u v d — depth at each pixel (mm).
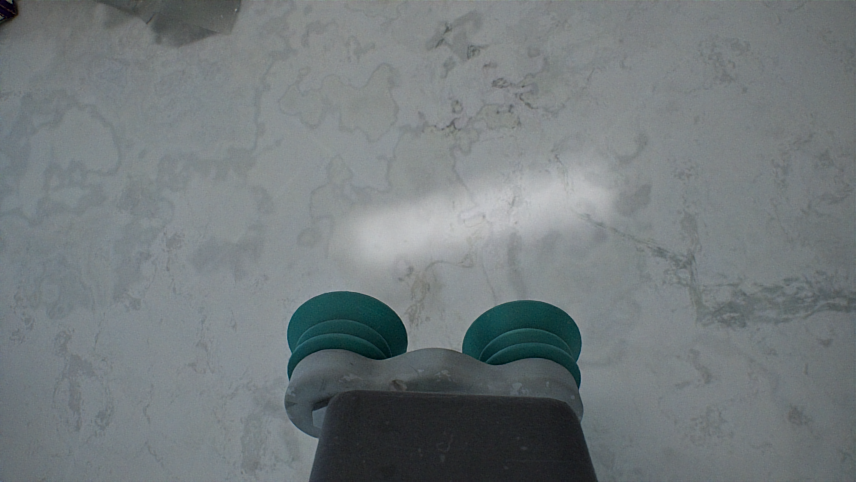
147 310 284
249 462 255
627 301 229
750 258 221
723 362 216
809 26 233
